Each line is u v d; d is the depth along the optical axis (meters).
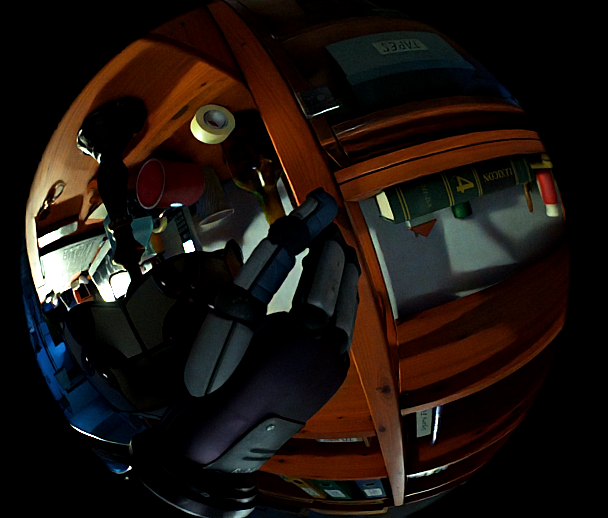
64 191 0.165
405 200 0.212
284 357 0.064
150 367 0.091
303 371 0.064
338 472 0.394
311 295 0.075
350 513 0.528
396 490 0.341
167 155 0.292
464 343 0.310
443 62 0.148
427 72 0.179
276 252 0.075
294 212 0.080
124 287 0.481
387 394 0.254
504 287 0.367
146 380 0.090
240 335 0.067
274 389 0.061
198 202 0.415
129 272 0.158
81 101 0.062
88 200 0.245
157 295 0.098
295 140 0.210
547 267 0.271
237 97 0.228
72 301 1.766
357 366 0.258
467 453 0.246
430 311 0.475
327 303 0.076
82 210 0.255
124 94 0.111
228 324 0.067
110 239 0.322
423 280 0.495
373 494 0.388
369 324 0.237
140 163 0.264
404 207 0.215
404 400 0.270
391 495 0.384
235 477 0.059
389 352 0.247
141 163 0.266
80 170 0.164
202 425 0.054
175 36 0.086
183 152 0.311
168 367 0.097
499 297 0.352
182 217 0.498
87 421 1.903
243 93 0.223
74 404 2.189
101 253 0.443
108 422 1.908
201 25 0.131
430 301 0.500
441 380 0.266
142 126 0.178
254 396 0.060
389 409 0.260
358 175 0.204
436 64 0.156
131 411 0.088
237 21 0.167
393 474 0.311
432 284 0.489
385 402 0.258
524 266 0.368
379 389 0.254
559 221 0.244
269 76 0.194
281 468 0.460
